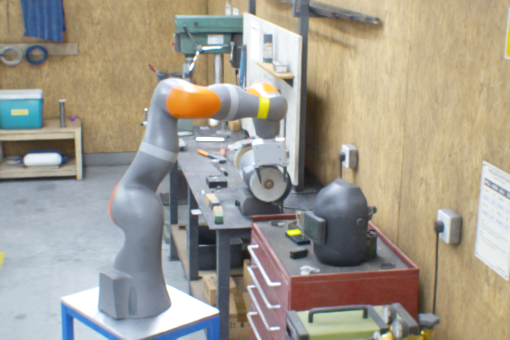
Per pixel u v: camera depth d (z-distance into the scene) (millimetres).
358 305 2732
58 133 7310
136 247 2994
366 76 3586
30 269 5451
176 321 3021
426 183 3003
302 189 4101
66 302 3169
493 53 2486
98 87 7757
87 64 7685
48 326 4662
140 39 7727
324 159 4248
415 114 3079
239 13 6306
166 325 2988
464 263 2726
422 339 2330
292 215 3543
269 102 3202
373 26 3480
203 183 4226
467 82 2659
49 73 7636
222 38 5751
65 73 7665
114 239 6019
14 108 7230
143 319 3032
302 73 3956
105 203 6826
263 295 3142
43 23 7248
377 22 3363
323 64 4206
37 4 7191
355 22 3702
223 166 4548
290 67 4027
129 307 3049
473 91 2621
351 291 2947
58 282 5255
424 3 2964
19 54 7499
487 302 2580
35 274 5372
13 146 7732
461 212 2734
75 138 7343
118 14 7632
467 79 2658
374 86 3494
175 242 5363
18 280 5274
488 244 2549
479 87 2581
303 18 3892
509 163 2417
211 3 7581
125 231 2994
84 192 7108
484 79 2547
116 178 7537
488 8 2506
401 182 3238
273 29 4345
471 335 2695
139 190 3013
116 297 3016
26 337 4530
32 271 5419
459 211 2749
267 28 4480
